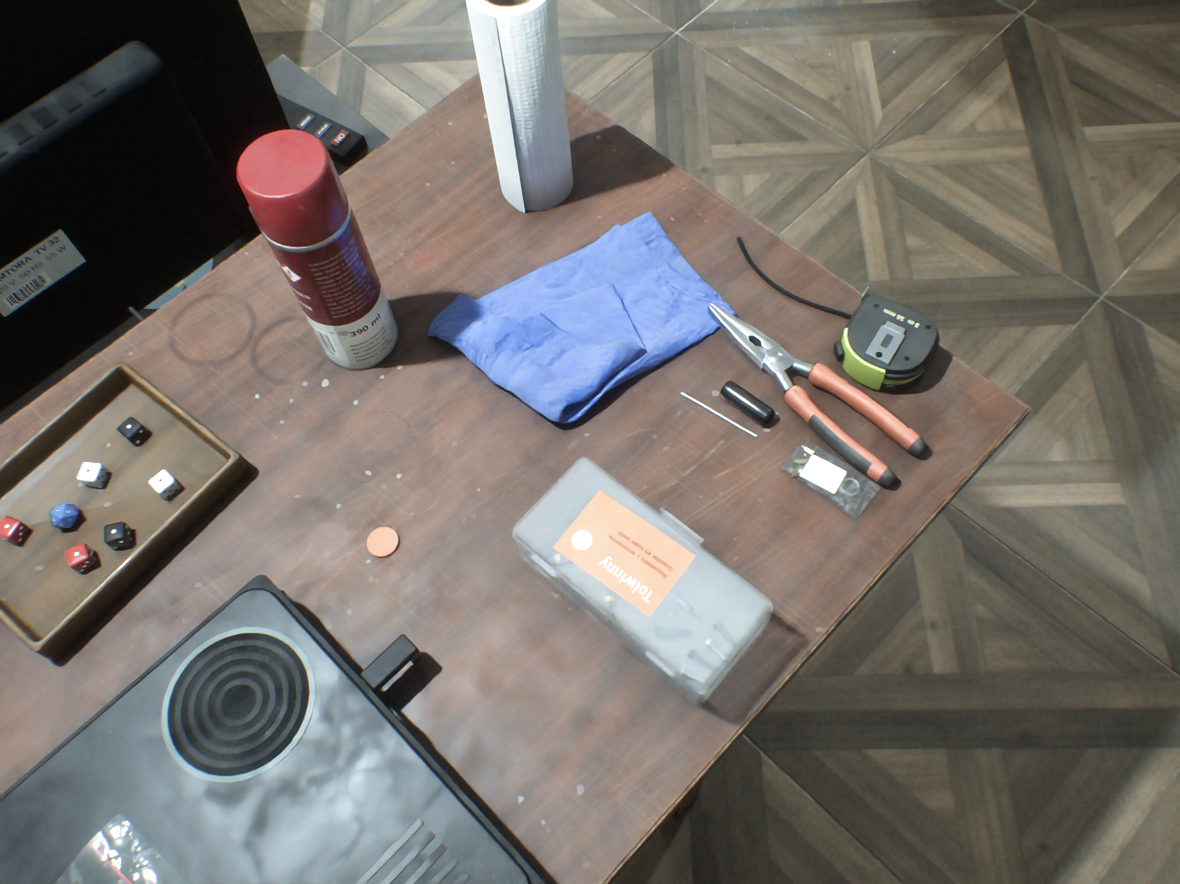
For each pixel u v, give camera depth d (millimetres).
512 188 951
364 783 687
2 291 992
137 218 1053
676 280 920
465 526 827
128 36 975
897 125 1970
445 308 920
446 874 658
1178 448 1631
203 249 1145
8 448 883
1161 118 1941
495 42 802
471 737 750
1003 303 1772
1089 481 1613
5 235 957
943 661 1495
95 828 683
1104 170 1893
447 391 886
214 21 1031
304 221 731
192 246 1130
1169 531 1569
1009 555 1564
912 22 2093
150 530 833
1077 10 2082
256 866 667
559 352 885
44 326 1054
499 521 827
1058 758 1427
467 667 774
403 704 763
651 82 2056
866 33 2086
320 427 876
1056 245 1822
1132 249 1809
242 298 943
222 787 691
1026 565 1555
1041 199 1870
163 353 920
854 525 810
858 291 912
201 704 717
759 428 854
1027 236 1834
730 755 1450
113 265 1068
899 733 1452
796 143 1963
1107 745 1432
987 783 1417
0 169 915
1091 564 1551
